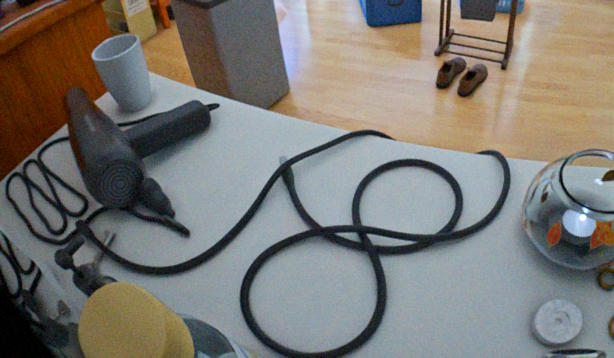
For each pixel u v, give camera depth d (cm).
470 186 34.2
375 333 19.7
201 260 22.8
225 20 125.5
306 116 154.7
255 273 23.3
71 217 21.9
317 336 18.9
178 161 33.9
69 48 41.7
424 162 36.5
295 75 185.1
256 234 27.2
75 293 14.6
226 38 127.3
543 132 145.7
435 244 27.8
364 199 32.5
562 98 167.7
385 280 23.6
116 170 24.3
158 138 32.5
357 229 27.1
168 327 7.4
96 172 22.3
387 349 18.4
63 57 40.3
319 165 36.4
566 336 17.6
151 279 19.7
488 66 196.6
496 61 196.0
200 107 38.6
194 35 128.7
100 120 28.4
